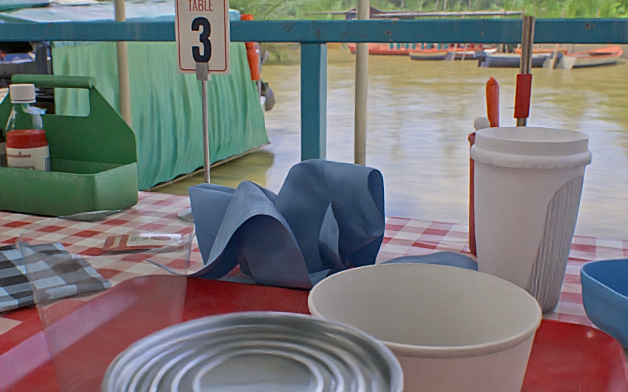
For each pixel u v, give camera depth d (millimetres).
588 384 429
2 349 435
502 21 1152
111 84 5868
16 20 5306
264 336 235
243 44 8010
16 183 844
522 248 529
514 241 530
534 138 579
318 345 228
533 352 470
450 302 419
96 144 899
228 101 7589
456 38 1186
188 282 560
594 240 743
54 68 5292
